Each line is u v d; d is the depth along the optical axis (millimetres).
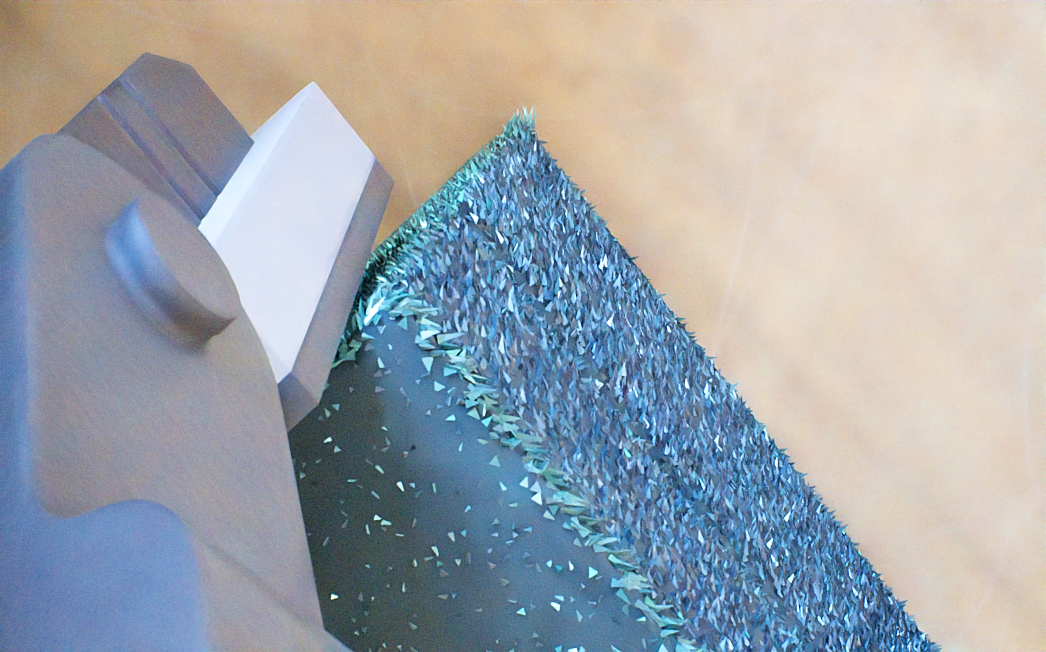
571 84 132
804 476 137
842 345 134
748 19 130
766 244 133
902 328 134
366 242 92
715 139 132
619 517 90
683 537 97
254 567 57
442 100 134
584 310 108
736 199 133
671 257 134
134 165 84
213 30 134
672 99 132
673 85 132
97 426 54
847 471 136
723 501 108
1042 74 129
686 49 131
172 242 63
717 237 134
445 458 85
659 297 128
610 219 134
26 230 58
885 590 132
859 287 133
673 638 86
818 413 136
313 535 86
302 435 85
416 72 133
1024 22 128
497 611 86
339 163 97
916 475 136
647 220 134
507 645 86
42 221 59
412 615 87
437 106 134
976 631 138
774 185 132
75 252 60
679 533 97
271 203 84
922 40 129
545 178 121
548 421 90
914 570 138
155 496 54
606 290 118
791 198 132
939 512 136
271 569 58
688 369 123
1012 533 136
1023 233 131
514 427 85
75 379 54
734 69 131
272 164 87
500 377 87
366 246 92
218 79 135
